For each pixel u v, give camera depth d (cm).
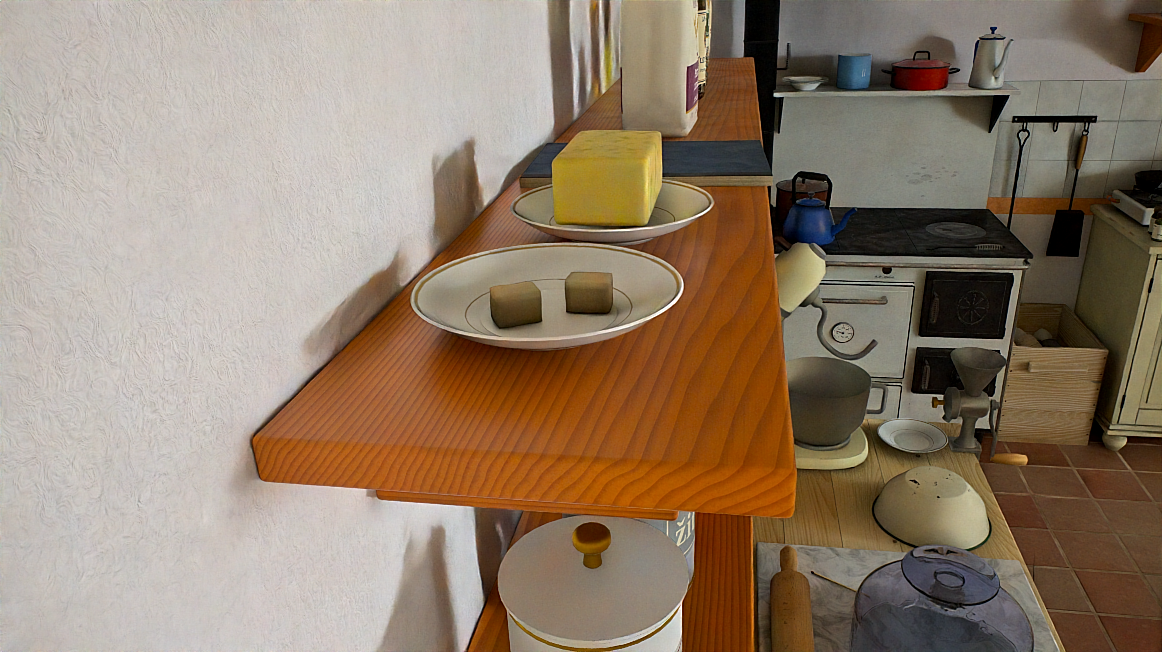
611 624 48.1
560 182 53.6
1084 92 317.0
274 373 36.8
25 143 23.4
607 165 52.7
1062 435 322.1
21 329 23.5
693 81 89.0
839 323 303.7
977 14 313.5
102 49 26.1
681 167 72.9
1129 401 307.2
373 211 46.3
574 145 56.9
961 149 329.5
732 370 38.8
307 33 38.6
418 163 52.7
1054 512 284.9
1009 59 317.6
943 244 298.2
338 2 41.4
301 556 39.6
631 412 35.5
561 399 36.8
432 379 39.1
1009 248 291.7
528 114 79.9
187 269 30.6
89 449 26.2
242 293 34.2
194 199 30.9
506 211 65.3
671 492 32.2
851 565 140.7
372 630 48.0
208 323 32.0
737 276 50.2
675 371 38.9
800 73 332.1
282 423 35.7
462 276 47.2
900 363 306.9
